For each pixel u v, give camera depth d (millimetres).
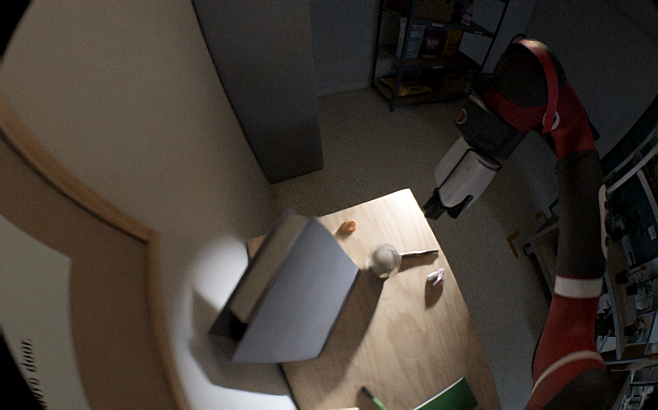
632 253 816
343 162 1711
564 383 59
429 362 454
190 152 413
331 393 415
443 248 1362
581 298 129
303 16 654
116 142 169
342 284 482
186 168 380
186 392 135
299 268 332
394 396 405
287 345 328
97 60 103
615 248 564
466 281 1238
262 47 716
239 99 894
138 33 182
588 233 143
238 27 592
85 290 74
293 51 788
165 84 310
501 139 221
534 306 1075
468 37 1855
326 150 1773
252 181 1021
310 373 446
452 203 305
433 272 592
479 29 1349
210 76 633
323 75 1942
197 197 405
